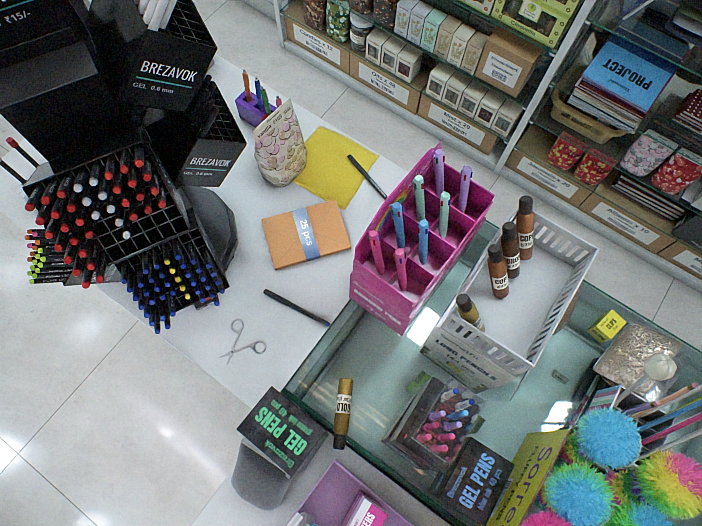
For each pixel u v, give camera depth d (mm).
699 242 1725
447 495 743
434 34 1710
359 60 2081
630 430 639
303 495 867
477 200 854
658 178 1623
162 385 1759
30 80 520
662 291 1916
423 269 775
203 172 740
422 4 1700
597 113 1502
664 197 1738
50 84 519
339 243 993
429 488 846
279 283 975
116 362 1785
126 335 1821
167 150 728
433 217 878
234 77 1153
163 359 1792
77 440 1689
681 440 741
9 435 1692
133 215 514
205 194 996
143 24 500
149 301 709
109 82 567
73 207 489
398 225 771
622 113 1462
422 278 806
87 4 656
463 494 744
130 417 1719
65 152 597
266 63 2283
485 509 737
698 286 1892
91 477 1649
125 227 530
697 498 636
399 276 766
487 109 1839
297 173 1052
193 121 691
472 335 741
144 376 1769
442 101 1952
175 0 508
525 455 819
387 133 2156
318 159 1077
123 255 582
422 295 771
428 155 750
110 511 1614
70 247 530
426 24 1696
